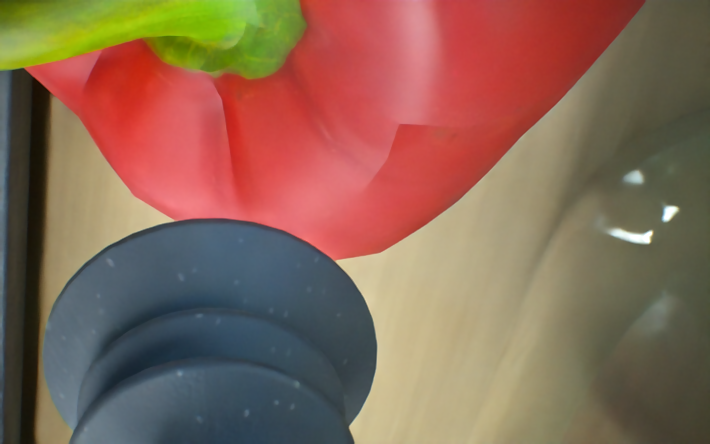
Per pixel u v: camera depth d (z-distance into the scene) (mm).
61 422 338
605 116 248
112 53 196
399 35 163
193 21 178
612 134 250
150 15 176
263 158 183
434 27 162
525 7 163
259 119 183
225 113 191
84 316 122
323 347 123
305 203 183
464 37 162
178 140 194
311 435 113
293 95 179
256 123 183
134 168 199
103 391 117
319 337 122
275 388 111
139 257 120
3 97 255
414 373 295
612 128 249
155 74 192
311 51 175
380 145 175
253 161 185
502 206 265
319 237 188
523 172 260
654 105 244
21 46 173
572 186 258
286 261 121
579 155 254
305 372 118
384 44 165
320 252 122
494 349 284
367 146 176
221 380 111
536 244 268
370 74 169
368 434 308
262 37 179
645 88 243
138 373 111
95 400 118
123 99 196
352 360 125
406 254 278
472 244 272
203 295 119
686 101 242
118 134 197
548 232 265
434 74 166
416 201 183
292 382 112
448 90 167
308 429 113
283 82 180
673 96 242
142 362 116
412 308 285
